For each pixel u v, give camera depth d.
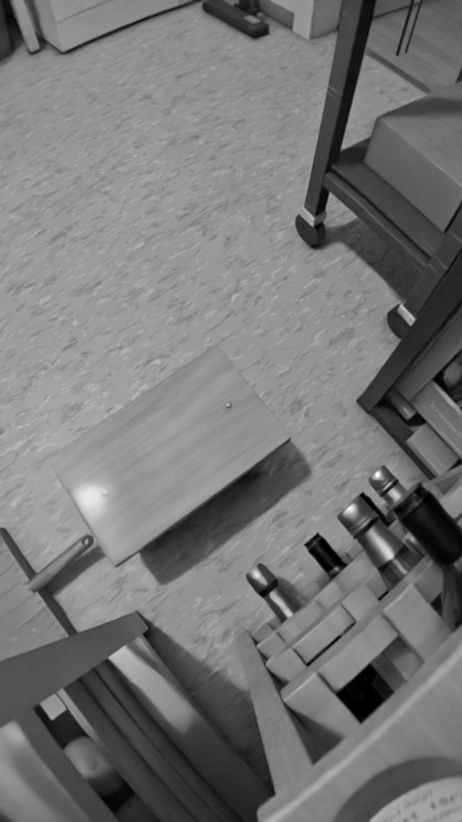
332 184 0.783
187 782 0.492
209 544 0.763
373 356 0.884
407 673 0.398
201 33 1.288
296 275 0.948
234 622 0.719
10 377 0.867
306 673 0.318
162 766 0.471
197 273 0.948
